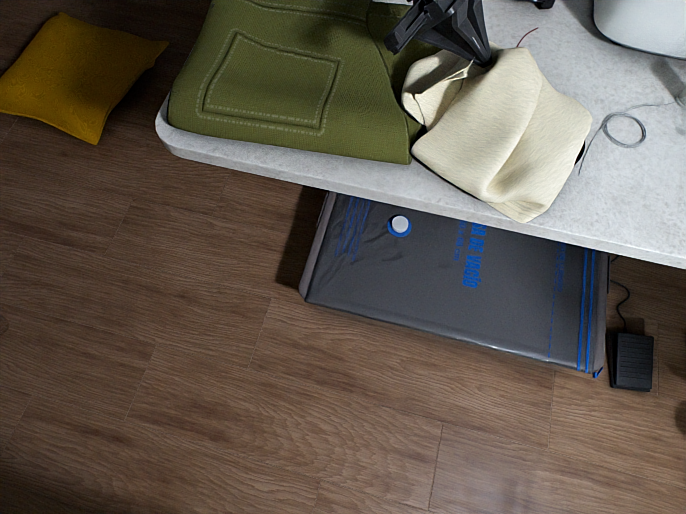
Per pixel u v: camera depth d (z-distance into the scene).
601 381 1.117
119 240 1.285
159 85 1.512
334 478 1.038
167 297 1.216
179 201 1.334
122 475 1.046
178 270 1.247
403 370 1.132
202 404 1.106
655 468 1.038
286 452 1.061
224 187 1.352
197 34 1.604
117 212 1.322
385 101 0.489
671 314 1.181
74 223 1.309
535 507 1.010
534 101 0.439
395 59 0.531
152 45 1.453
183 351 1.159
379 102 0.485
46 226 1.306
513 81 0.435
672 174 0.475
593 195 0.466
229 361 1.146
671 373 1.122
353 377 1.127
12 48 1.588
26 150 1.413
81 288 1.229
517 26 0.563
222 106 0.476
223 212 1.317
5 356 1.158
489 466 1.044
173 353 1.156
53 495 1.031
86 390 1.122
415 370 1.132
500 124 0.453
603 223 0.453
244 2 0.547
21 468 1.054
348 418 1.089
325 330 1.175
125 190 1.351
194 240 1.283
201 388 1.121
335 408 1.098
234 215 1.313
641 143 0.489
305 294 1.052
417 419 1.086
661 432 1.068
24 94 1.328
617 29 0.522
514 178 0.450
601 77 0.529
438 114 0.493
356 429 1.079
